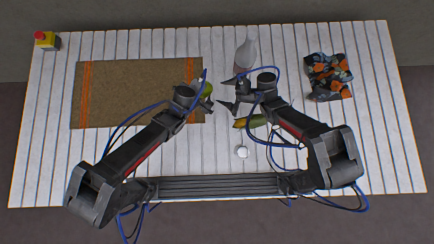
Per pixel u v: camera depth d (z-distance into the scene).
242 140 0.795
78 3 0.841
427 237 1.377
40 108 0.827
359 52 0.866
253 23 1.015
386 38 0.879
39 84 0.855
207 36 0.888
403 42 1.258
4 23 0.942
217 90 0.837
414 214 1.407
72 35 0.895
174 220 1.413
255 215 1.415
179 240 1.387
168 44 0.882
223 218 1.413
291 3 0.889
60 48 0.882
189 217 1.416
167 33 0.893
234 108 0.665
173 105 0.532
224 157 0.781
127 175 0.388
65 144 0.796
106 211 0.338
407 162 0.774
